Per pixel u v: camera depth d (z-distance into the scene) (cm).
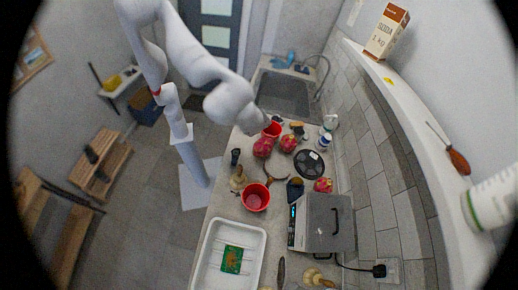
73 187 77.6
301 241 40.2
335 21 112.9
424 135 20.6
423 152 18.3
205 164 155.6
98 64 88.8
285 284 41.6
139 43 25.9
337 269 46.7
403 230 30.1
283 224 56.2
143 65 33.6
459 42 19.7
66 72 59.7
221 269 40.9
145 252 90.2
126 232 94.0
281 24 123.7
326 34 124.3
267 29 129.0
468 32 16.5
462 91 20.7
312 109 105.3
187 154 87.6
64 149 68.8
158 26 142.4
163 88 54.1
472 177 16.5
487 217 7.6
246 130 44.1
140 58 30.8
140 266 81.4
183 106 200.1
